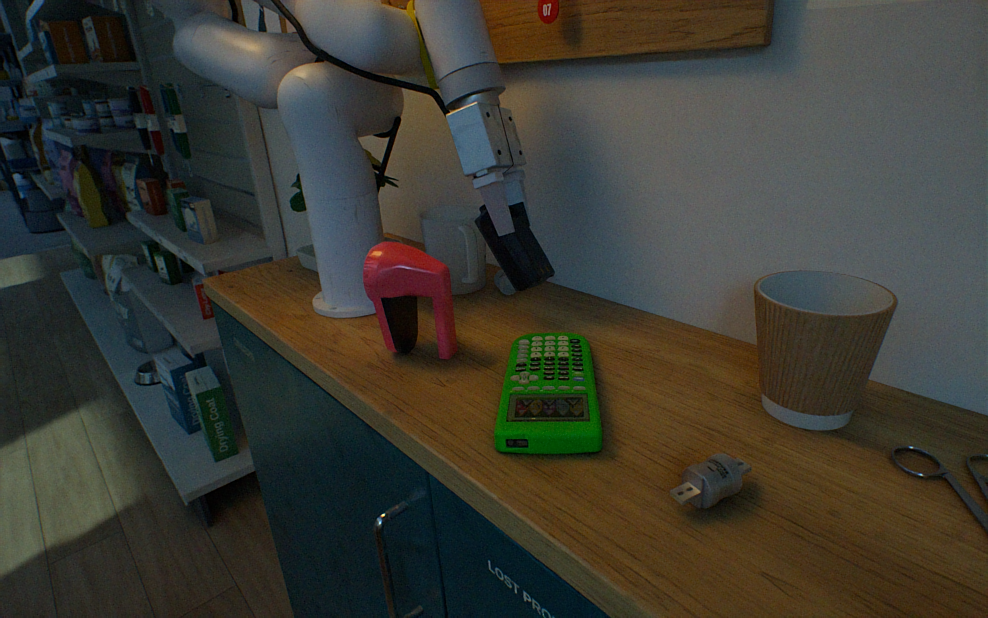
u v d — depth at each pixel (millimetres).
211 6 801
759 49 542
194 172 2079
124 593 1482
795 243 568
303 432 769
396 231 1153
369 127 752
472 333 697
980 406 491
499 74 668
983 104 434
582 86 707
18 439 2184
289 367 732
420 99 965
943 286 486
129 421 2256
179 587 1490
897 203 494
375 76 687
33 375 2681
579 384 531
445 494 495
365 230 751
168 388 1897
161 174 2493
